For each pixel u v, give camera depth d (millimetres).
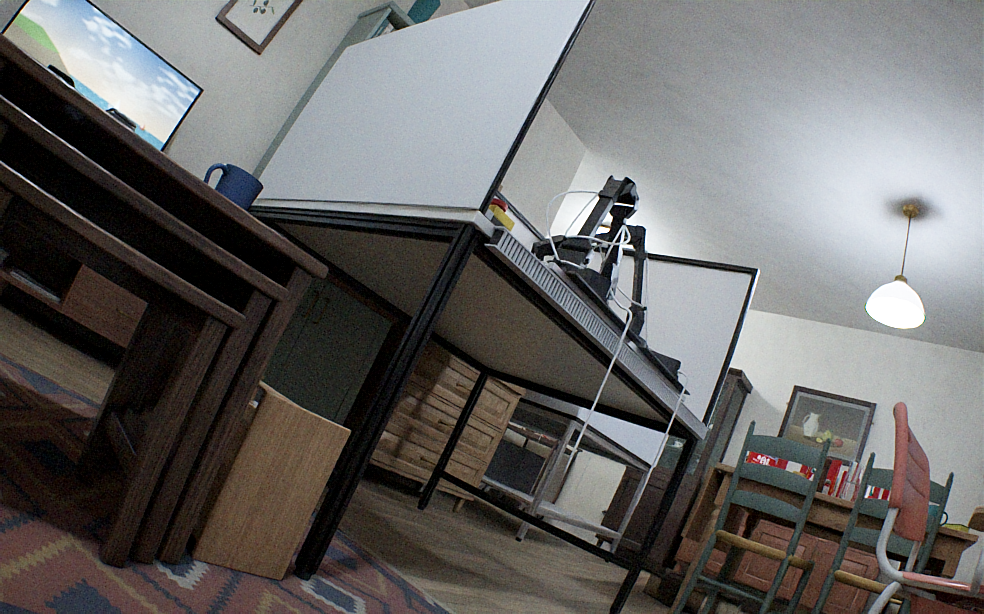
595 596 2234
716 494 2649
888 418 3959
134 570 628
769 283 4581
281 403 869
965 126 2079
